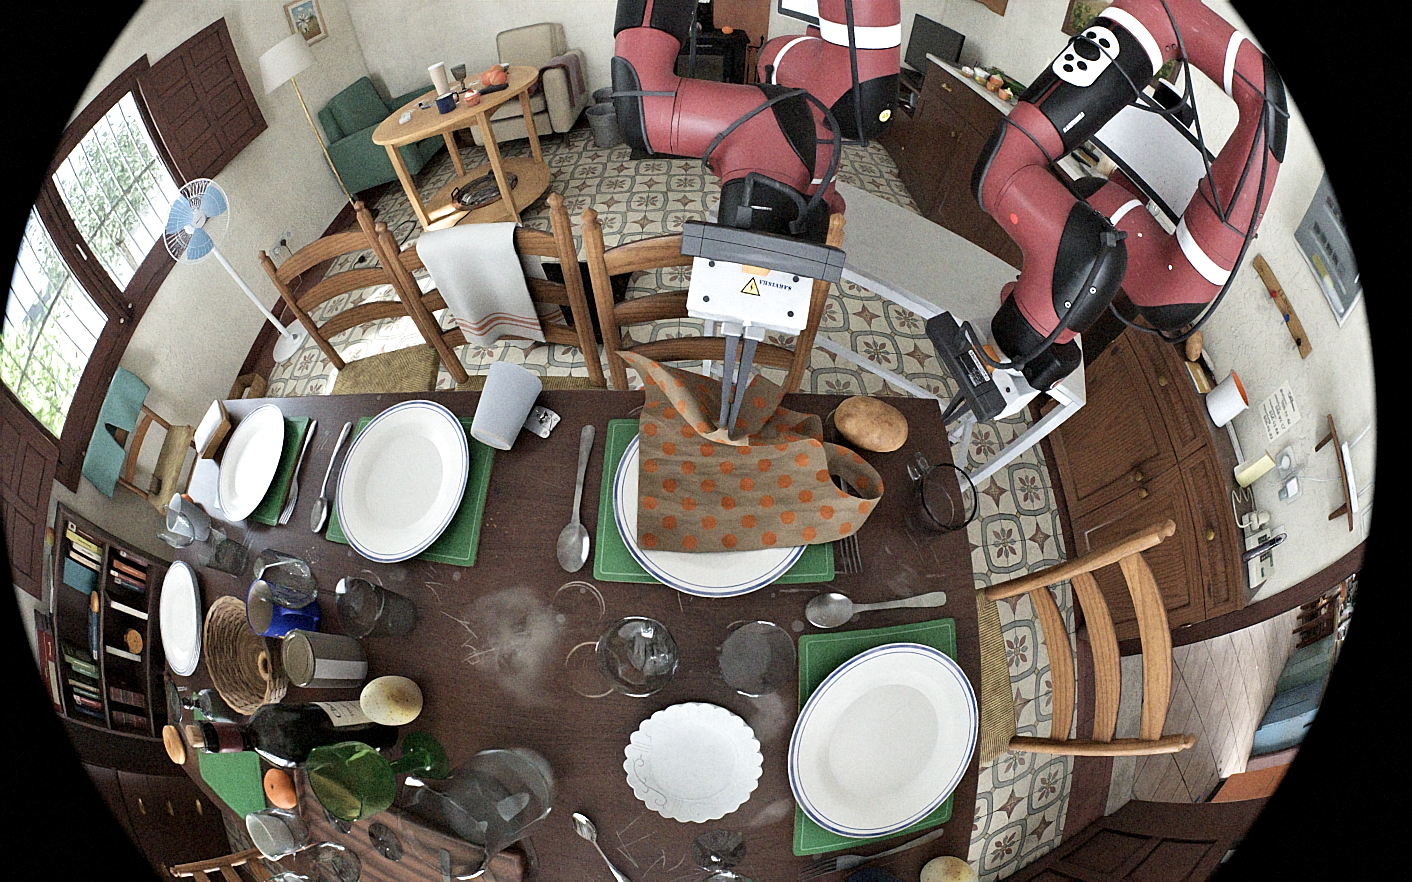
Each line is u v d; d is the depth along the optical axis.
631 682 0.424
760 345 0.811
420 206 1.747
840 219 0.556
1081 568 0.492
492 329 0.838
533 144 1.981
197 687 0.311
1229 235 0.141
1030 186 0.259
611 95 0.329
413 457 0.540
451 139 1.868
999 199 0.295
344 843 0.257
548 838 0.324
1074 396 0.604
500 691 0.412
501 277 0.705
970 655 0.417
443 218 1.885
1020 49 1.130
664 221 1.958
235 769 0.254
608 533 0.500
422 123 1.290
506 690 0.413
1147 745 0.239
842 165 2.300
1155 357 0.733
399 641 0.430
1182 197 0.242
